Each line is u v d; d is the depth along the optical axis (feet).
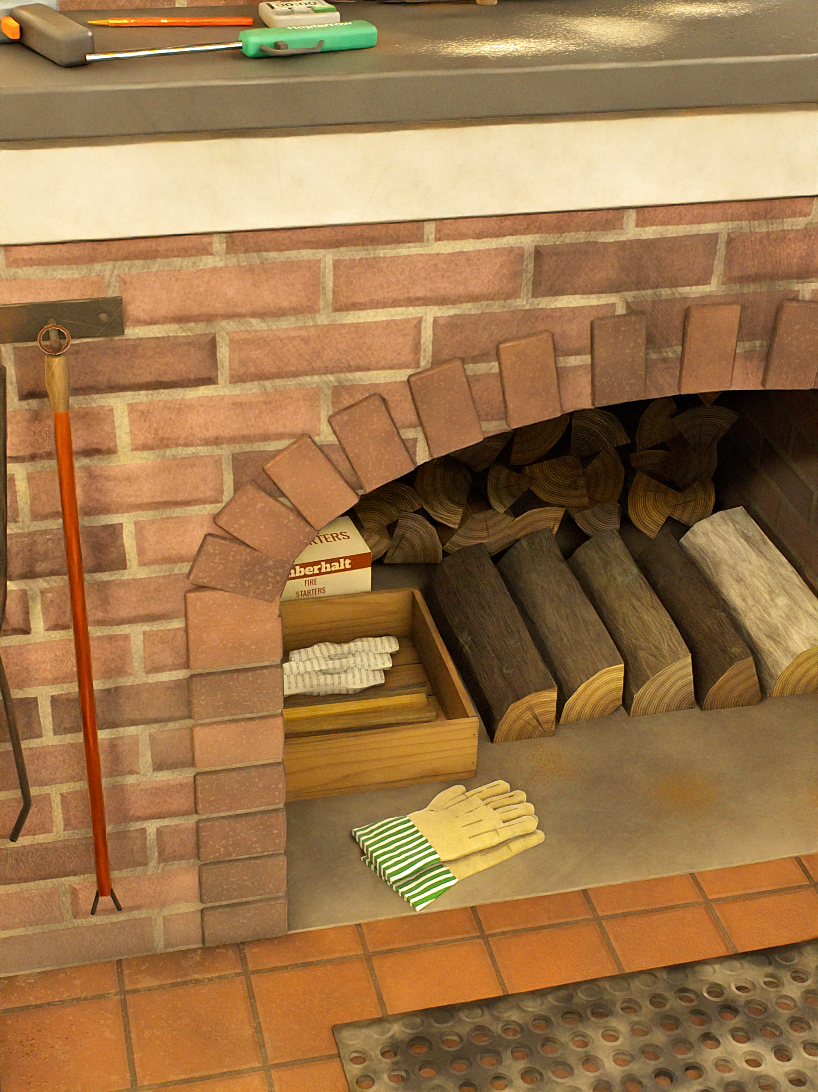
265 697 6.358
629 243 5.786
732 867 7.456
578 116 5.473
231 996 6.731
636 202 5.678
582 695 8.246
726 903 7.259
